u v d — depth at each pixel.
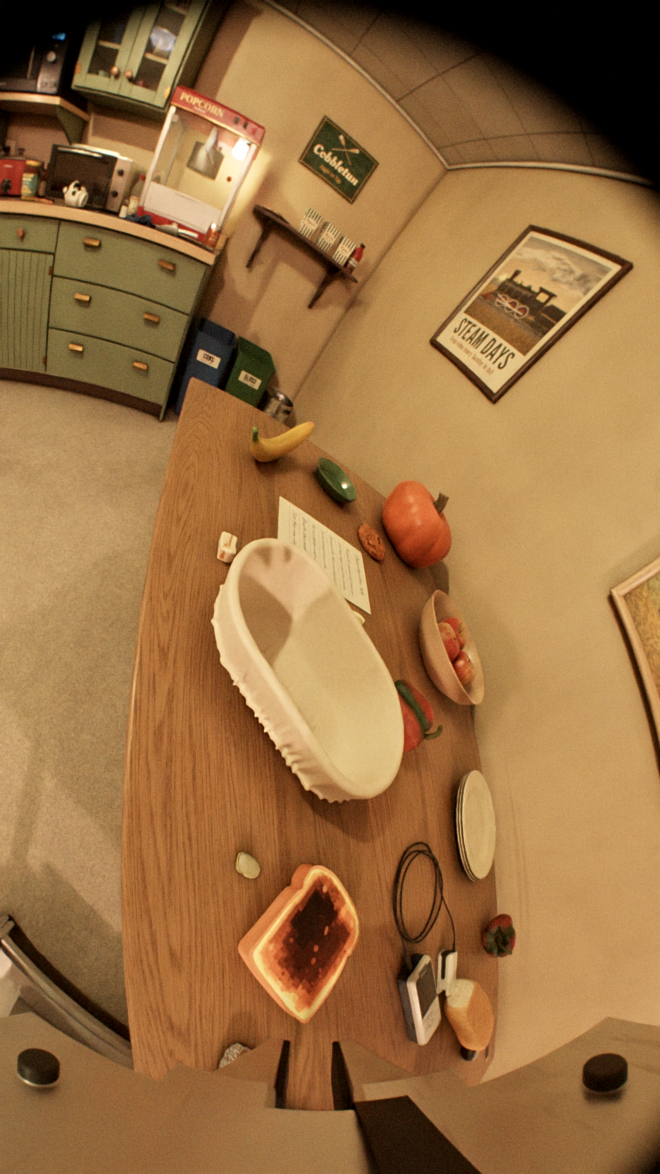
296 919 0.242
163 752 0.254
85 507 1.075
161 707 0.266
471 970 0.373
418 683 0.524
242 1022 0.200
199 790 0.260
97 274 0.714
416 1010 0.262
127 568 1.100
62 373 1.072
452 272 0.601
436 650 0.488
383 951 0.298
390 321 0.968
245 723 0.307
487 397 0.598
